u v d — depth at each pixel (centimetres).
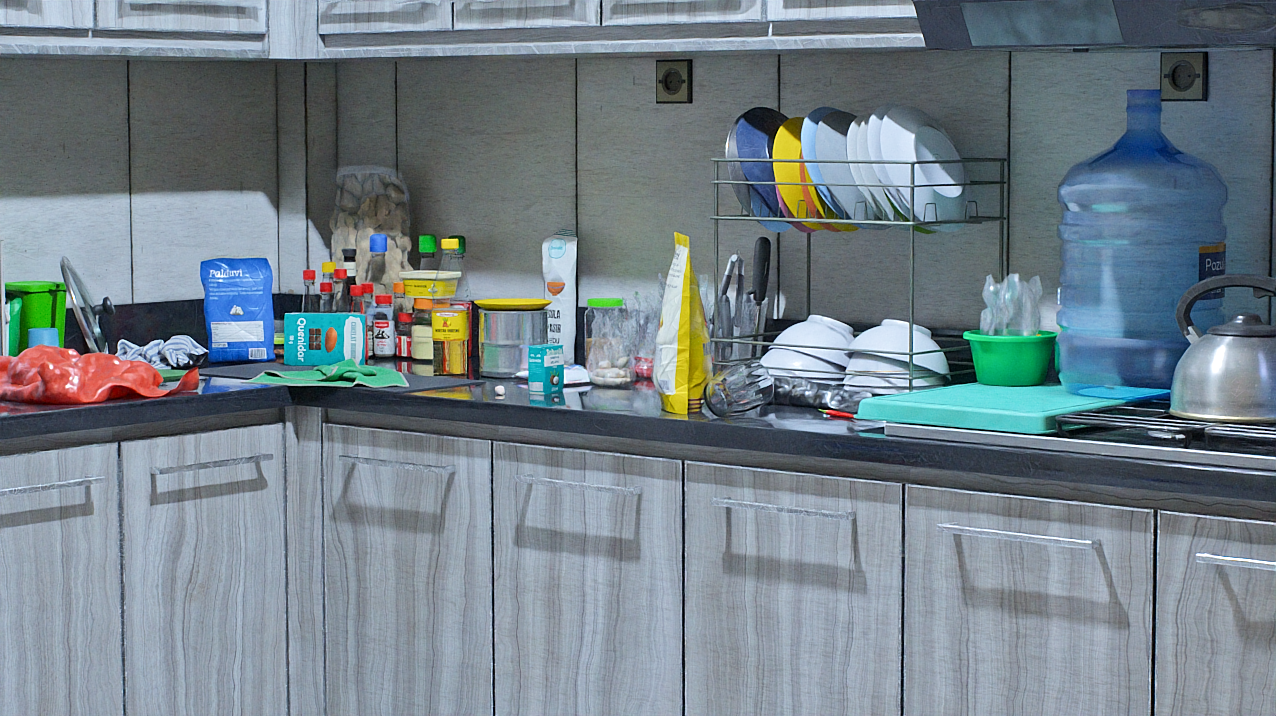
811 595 425.2
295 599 500.9
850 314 491.3
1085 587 393.0
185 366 529.6
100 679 466.1
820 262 494.8
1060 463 391.8
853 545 419.2
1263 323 403.6
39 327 510.8
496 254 546.7
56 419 452.9
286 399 493.3
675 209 515.8
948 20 420.0
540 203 538.0
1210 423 396.2
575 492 455.6
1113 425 397.5
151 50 500.5
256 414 493.0
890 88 482.0
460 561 474.3
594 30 482.5
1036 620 398.8
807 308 490.5
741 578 434.0
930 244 479.0
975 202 458.0
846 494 419.4
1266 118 435.5
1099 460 387.6
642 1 472.1
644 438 442.3
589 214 529.9
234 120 563.2
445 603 477.4
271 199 572.5
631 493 443.1
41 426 450.6
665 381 447.0
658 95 515.0
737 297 497.4
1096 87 455.1
